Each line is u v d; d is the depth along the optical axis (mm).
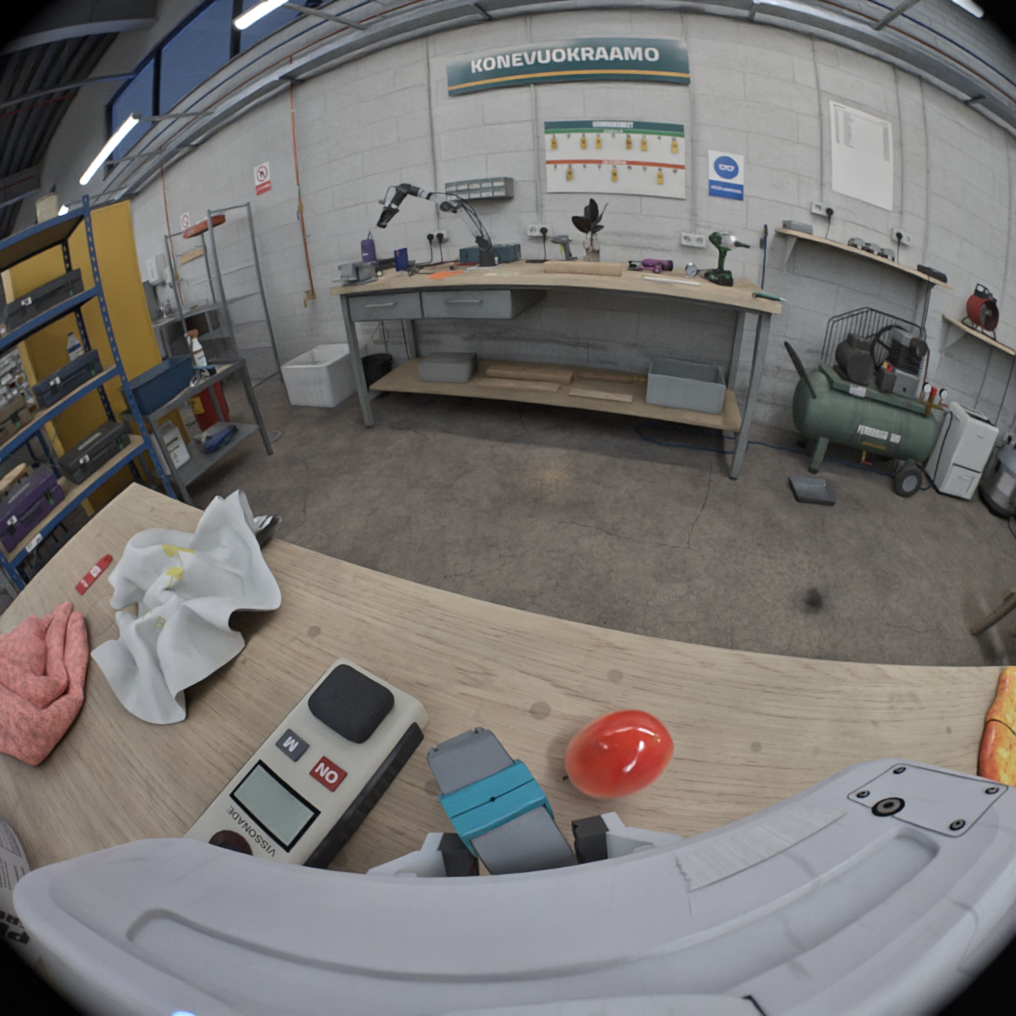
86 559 382
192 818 173
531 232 2222
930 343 1613
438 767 109
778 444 2235
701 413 2057
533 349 2705
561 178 1980
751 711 240
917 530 1530
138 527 436
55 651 228
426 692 276
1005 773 100
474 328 2748
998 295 1140
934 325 1540
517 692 275
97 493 1763
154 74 1726
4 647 175
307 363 3105
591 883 60
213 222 2403
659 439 2308
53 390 1038
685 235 1928
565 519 1809
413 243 2499
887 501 1739
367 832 191
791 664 263
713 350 2296
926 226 1230
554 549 1669
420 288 1949
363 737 212
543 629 318
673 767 218
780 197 1609
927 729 179
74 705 204
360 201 2394
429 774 226
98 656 219
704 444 2252
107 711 223
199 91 1886
